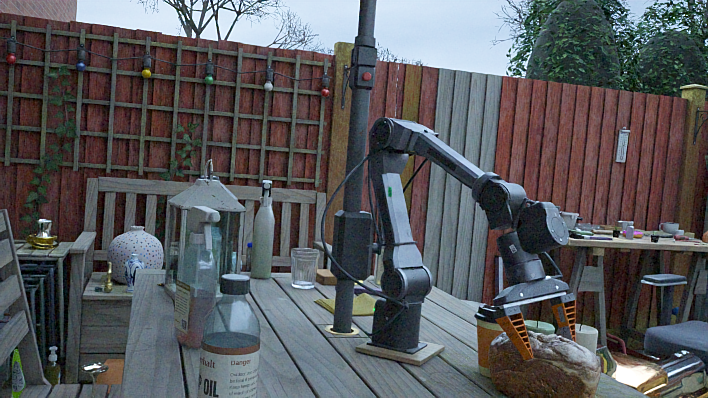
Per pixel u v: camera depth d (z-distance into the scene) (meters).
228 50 3.503
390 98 3.765
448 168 1.187
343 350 1.267
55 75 3.238
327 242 3.708
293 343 1.286
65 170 3.325
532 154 4.046
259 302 1.611
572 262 4.196
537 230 1.050
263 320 1.442
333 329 1.404
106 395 1.716
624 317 4.135
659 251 4.125
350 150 1.374
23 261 2.933
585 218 4.187
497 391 1.103
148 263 3.035
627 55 10.035
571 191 4.140
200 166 3.511
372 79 1.360
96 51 3.322
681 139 4.350
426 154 1.223
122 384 0.998
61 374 3.118
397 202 1.294
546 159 4.075
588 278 3.509
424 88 3.816
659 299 4.167
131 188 3.344
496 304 1.046
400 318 1.254
